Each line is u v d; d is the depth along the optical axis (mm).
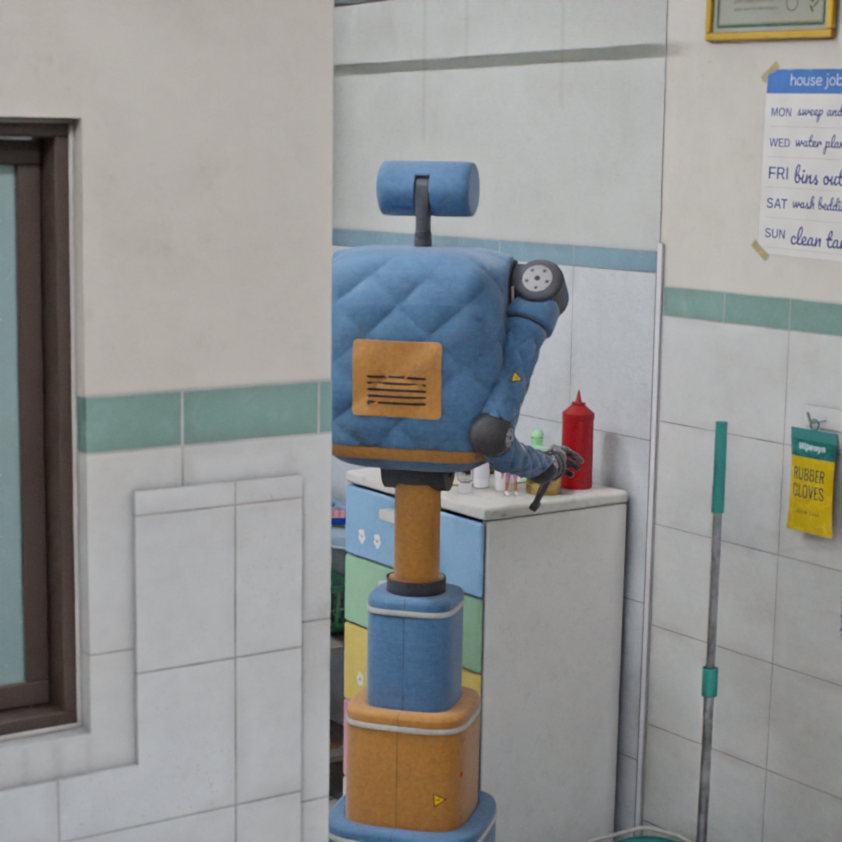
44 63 2015
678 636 4170
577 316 4377
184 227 2144
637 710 4301
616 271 4242
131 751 2200
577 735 4274
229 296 2192
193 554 2201
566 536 4164
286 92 2197
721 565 4031
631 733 4326
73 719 2183
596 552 4225
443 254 3518
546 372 4496
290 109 2204
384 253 3546
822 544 3767
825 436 3686
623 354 4245
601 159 4267
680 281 4076
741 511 3964
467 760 3733
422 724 3660
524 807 4210
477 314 3471
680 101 4027
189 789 2245
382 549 4370
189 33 2112
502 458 3540
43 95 2020
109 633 2161
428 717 3665
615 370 4274
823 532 3712
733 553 3995
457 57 4717
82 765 2165
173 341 2158
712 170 3960
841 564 3726
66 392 2117
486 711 4102
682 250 4062
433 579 3721
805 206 3735
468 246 4730
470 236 4732
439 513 3716
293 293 2243
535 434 4413
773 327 3839
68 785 2147
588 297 4336
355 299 3522
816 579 3789
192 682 2225
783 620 3880
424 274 3491
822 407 3733
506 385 3501
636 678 4295
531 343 3527
